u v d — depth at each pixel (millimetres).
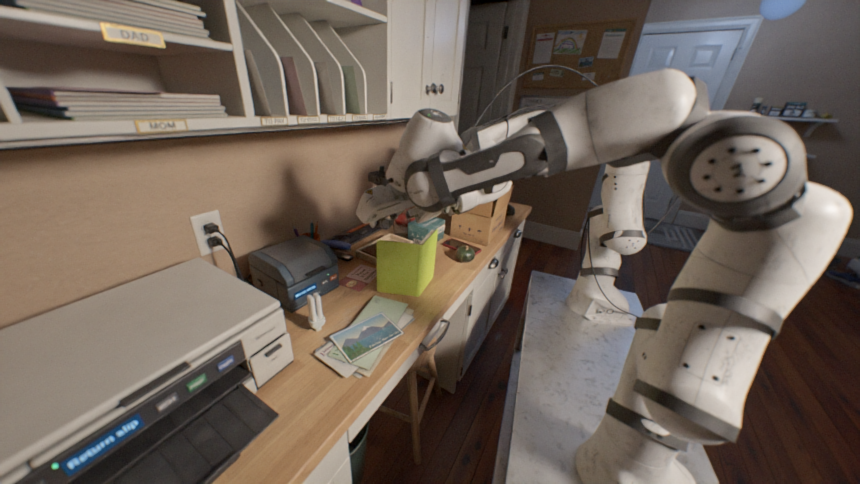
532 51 2573
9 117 321
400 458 1181
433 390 1461
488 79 2631
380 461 1168
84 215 597
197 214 769
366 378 629
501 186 800
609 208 943
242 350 529
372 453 1193
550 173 461
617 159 440
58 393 393
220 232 765
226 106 546
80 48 533
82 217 595
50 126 345
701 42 3083
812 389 1555
